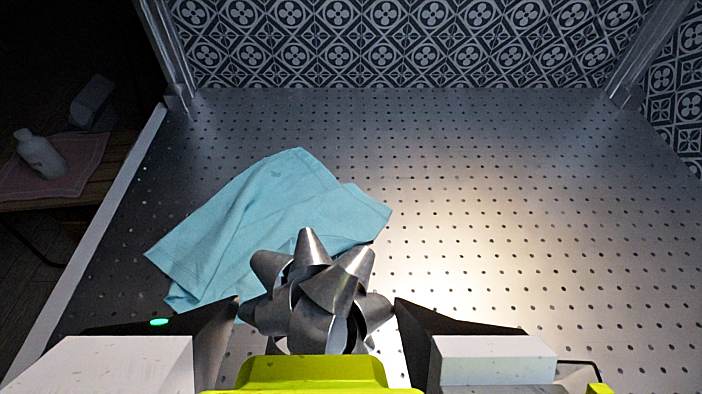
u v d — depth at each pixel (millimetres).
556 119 706
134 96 2094
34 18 2723
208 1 627
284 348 418
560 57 723
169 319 130
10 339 1197
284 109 714
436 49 704
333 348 175
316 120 693
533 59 725
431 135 669
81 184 1114
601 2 642
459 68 737
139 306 448
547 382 113
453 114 711
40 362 97
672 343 428
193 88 743
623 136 675
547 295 466
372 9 643
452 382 110
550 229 534
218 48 693
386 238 519
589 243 519
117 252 497
